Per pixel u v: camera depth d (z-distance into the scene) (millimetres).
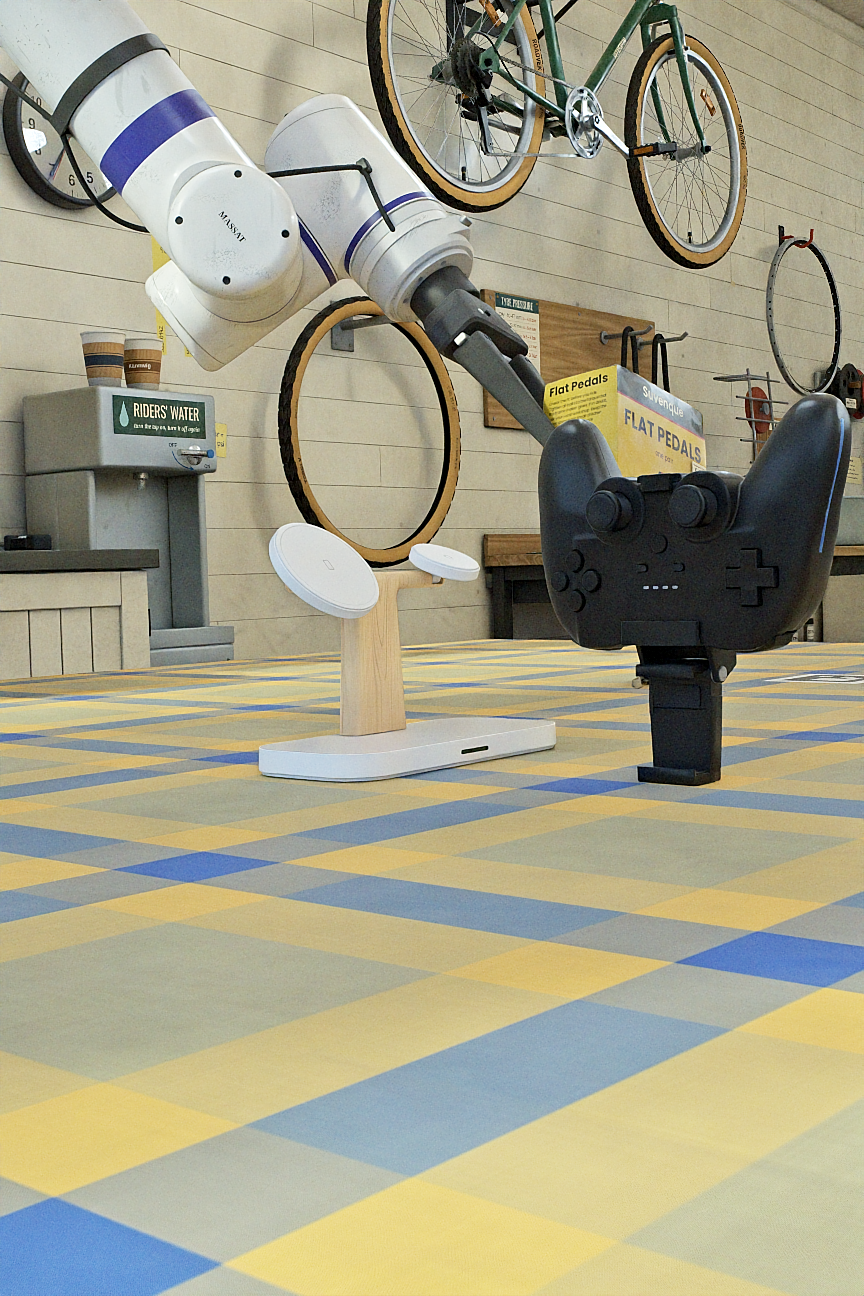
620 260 4996
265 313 1316
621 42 4298
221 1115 287
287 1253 228
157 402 3161
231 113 3689
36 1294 217
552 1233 232
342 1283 218
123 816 649
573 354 4760
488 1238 231
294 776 748
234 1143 273
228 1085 304
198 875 517
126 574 2842
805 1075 300
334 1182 254
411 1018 345
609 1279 217
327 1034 335
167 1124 283
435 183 3690
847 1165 255
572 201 4785
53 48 1199
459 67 3733
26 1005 365
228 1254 228
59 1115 290
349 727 810
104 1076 311
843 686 1189
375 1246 230
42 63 1208
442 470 4159
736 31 5575
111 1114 289
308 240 1353
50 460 3148
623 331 4811
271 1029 340
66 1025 348
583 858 527
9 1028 347
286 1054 322
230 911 460
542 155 3968
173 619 3377
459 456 4166
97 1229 238
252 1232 236
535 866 515
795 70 5931
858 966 378
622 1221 236
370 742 778
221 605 3672
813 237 6056
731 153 4823
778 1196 243
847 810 610
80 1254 230
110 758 858
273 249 1201
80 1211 245
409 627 4200
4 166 3202
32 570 2672
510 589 4444
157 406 3162
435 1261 224
